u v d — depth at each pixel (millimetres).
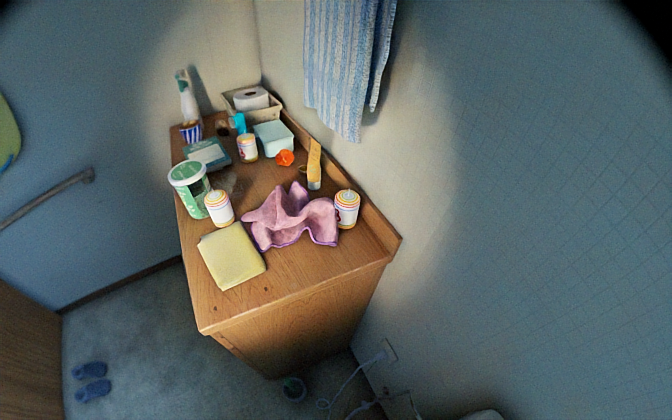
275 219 503
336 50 255
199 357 1165
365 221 535
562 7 72
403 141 342
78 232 941
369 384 1053
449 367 451
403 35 233
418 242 414
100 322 1239
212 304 435
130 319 1255
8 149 455
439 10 170
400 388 734
